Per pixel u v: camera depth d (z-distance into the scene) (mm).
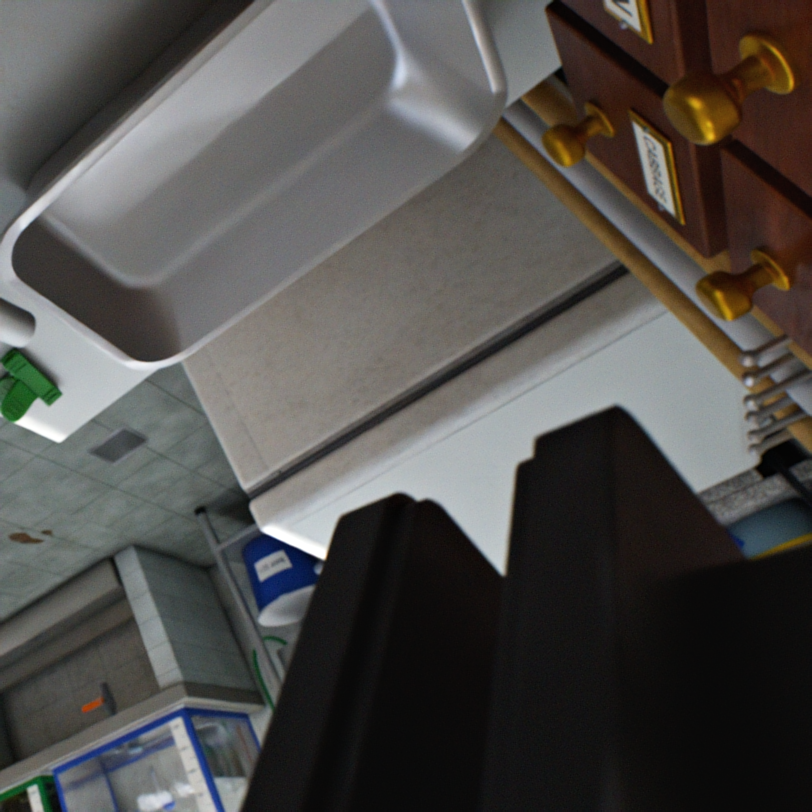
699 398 1066
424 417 971
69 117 437
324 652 56
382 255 1066
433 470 1046
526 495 55
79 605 3066
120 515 2784
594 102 377
